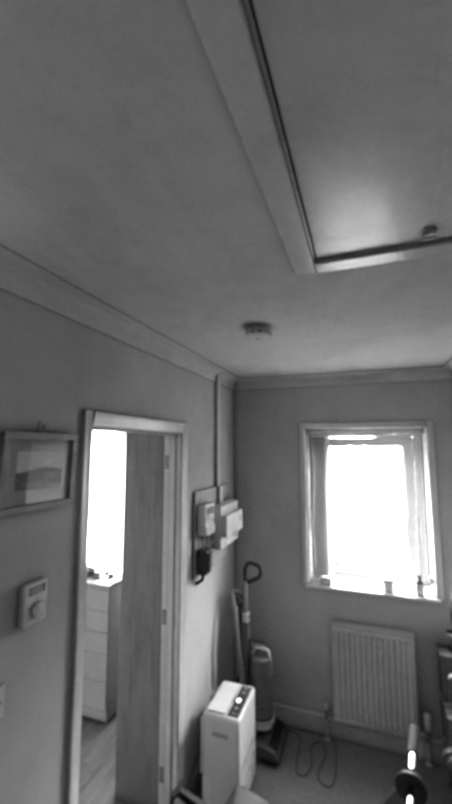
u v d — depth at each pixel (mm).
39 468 1216
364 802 2116
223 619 2712
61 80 573
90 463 1449
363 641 2531
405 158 725
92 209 884
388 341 1980
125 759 2148
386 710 2448
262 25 497
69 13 484
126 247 1052
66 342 1370
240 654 2527
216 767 2032
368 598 2631
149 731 2118
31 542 1193
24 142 690
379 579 2798
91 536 3617
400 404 2699
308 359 2391
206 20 479
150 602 2202
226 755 2021
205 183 796
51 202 859
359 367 2627
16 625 1131
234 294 1375
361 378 2798
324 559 2817
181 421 2212
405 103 609
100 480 3652
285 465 2927
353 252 1079
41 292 1256
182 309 1526
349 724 2511
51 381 1297
